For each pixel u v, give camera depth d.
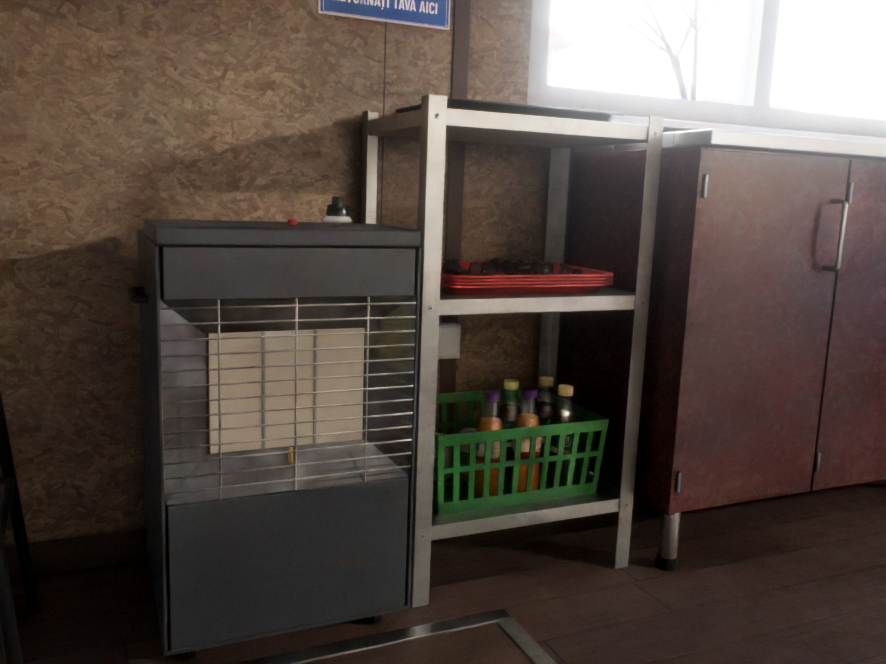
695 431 1.618
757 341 1.647
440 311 1.444
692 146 1.526
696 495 1.649
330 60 1.665
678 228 1.569
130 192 1.551
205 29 1.557
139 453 1.640
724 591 1.630
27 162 1.471
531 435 1.606
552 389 1.979
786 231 1.628
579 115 1.545
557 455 1.645
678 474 1.613
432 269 1.419
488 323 1.923
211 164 1.603
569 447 1.702
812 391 1.738
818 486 1.797
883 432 1.857
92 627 1.415
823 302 1.706
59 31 1.457
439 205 1.404
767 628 1.494
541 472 1.639
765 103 2.178
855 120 2.325
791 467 1.751
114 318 1.577
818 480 1.793
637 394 1.656
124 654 1.337
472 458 1.561
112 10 1.486
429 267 1.416
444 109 1.378
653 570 1.711
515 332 1.958
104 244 1.547
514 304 1.504
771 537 1.905
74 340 1.554
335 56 1.668
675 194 1.574
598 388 1.837
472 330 1.909
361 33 1.682
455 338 1.841
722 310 1.594
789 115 2.220
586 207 1.857
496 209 1.881
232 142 1.612
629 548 1.815
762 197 1.587
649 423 1.672
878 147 1.660
